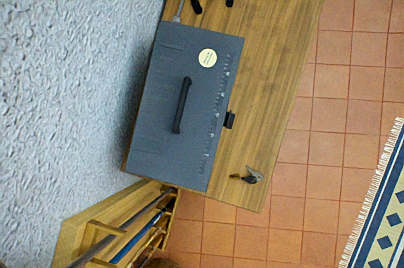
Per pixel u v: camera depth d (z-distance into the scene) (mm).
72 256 595
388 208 1538
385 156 1537
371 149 1544
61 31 414
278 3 777
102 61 566
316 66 1562
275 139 783
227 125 645
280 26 778
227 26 790
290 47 776
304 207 1581
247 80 787
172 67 632
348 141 1554
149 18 756
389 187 1536
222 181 797
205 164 628
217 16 792
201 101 627
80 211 670
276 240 1595
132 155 643
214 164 799
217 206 1620
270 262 1600
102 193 782
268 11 780
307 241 1581
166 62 633
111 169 797
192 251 1637
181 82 630
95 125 616
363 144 1547
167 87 632
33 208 473
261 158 787
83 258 560
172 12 802
